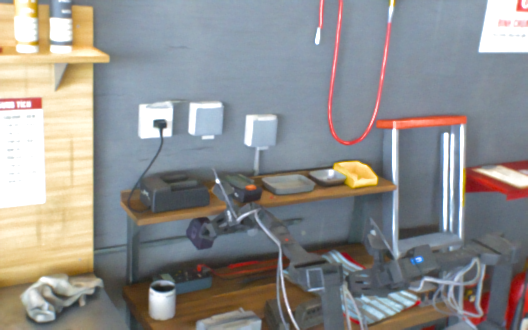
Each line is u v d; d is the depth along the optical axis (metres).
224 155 2.039
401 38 2.249
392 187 2.192
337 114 2.215
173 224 2.026
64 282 1.690
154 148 1.909
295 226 2.282
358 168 2.259
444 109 2.470
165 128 1.822
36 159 1.702
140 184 1.845
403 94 2.338
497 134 2.674
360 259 2.243
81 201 1.806
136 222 1.757
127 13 1.740
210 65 1.914
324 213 2.332
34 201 1.736
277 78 2.046
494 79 2.557
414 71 2.329
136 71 1.805
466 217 2.747
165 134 1.866
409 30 2.256
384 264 1.509
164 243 2.007
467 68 2.461
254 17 1.936
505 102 2.635
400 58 2.276
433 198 2.602
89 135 1.756
